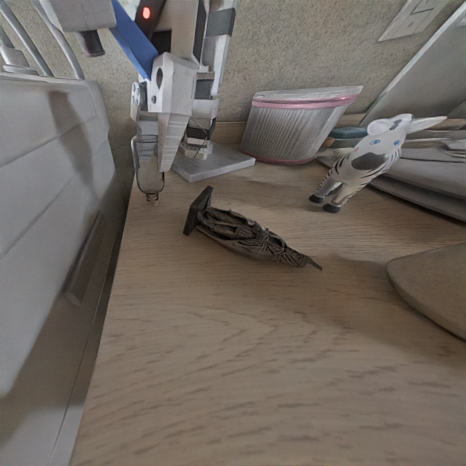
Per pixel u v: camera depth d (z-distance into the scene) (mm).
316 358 117
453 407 111
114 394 102
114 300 140
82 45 119
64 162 180
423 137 444
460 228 218
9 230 114
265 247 154
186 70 134
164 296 143
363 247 190
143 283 152
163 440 92
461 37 431
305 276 160
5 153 116
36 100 150
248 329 126
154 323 127
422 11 403
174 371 108
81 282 197
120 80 393
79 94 232
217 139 489
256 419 97
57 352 164
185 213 233
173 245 187
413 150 314
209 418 96
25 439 140
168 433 93
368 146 174
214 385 104
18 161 127
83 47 120
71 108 207
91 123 265
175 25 129
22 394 132
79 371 201
